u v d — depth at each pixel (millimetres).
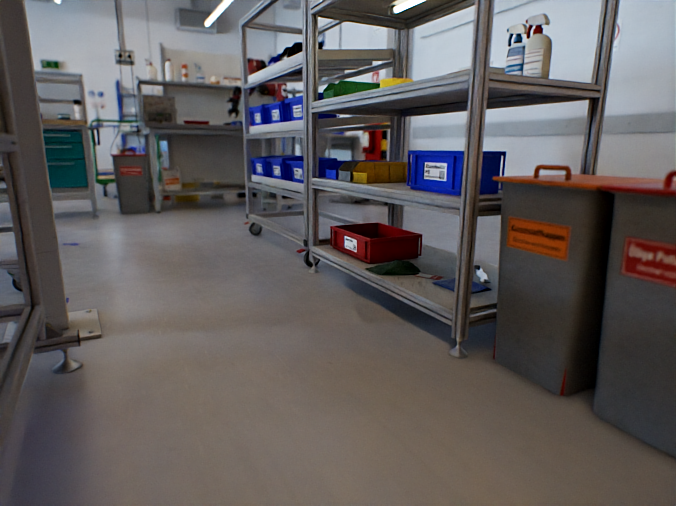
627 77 3884
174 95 5177
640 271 1016
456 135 5767
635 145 3882
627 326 1059
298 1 7916
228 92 5444
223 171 5613
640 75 3791
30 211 1524
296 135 2502
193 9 9764
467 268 1419
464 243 1402
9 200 1229
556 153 4558
